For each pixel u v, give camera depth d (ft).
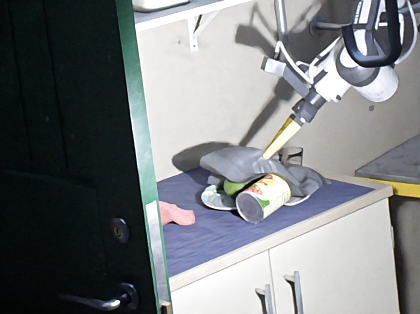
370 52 8.986
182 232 9.077
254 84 11.004
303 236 9.006
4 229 7.710
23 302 7.733
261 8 11.010
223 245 8.712
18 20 7.308
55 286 7.488
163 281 6.958
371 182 9.628
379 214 9.494
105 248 7.110
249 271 8.698
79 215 7.205
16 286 7.747
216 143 10.766
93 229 7.148
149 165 6.863
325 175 9.943
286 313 8.939
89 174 7.165
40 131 7.380
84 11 6.825
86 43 6.866
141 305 7.003
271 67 9.402
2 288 7.849
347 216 9.278
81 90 7.065
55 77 7.191
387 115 12.087
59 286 7.462
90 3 6.780
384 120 12.064
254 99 11.013
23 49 7.332
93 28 6.804
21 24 7.298
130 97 6.744
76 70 7.058
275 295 8.864
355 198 9.317
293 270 8.961
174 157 10.486
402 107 12.215
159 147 10.382
